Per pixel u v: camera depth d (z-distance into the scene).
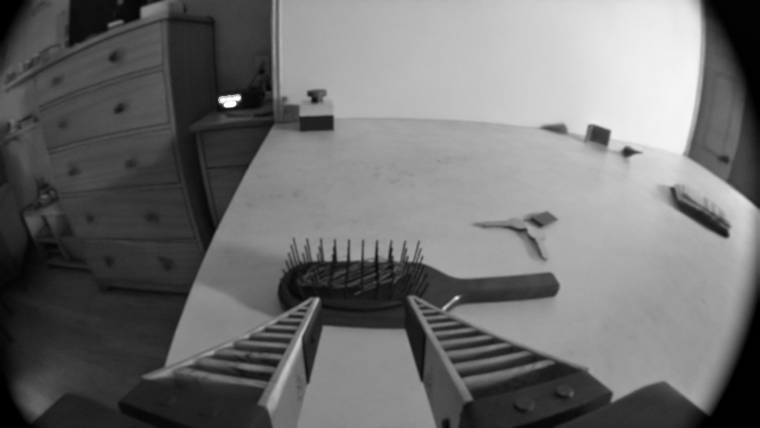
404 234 0.294
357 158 0.466
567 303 0.206
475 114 0.723
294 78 0.630
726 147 0.937
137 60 0.719
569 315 0.194
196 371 0.063
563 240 0.285
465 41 0.625
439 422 0.070
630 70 0.676
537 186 0.405
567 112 0.742
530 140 0.630
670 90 0.719
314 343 0.110
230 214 0.316
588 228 0.306
